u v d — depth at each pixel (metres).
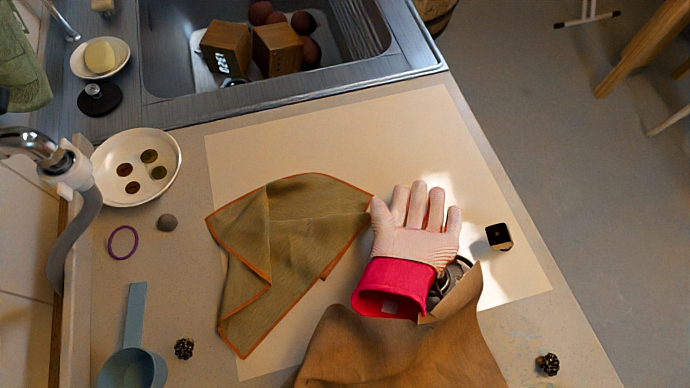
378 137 0.545
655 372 1.219
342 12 0.892
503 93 1.747
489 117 1.685
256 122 0.559
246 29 0.914
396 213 0.468
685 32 1.868
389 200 0.499
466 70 1.812
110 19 0.662
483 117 1.685
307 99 0.580
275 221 0.473
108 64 0.587
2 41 0.400
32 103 0.448
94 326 0.430
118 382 0.394
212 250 0.470
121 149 0.523
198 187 0.510
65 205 0.532
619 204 1.489
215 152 0.534
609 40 1.899
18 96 0.434
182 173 0.520
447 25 1.953
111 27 0.652
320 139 0.544
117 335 0.426
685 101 1.720
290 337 0.423
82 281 0.434
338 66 0.609
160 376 0.384
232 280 0.442
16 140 0.260
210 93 0.585
